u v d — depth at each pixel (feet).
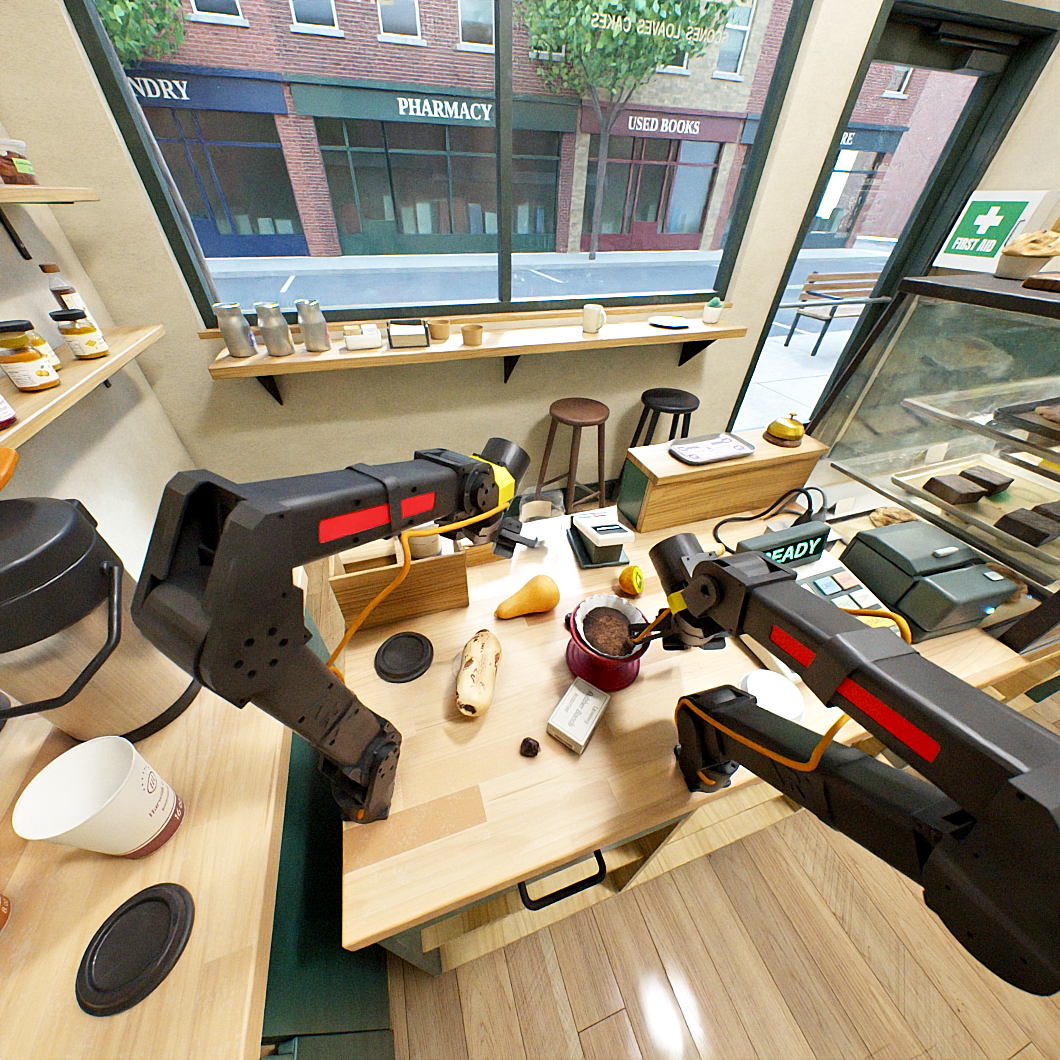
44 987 1.252
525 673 2.103
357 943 1.349
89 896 1.414
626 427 7.693
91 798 1.448
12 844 1.523
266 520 0.717
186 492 0.781
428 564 2.141
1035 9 5.465
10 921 1.363
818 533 2.373
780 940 3.516
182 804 1.603
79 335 3.301
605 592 2.544
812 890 3.774
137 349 3.820
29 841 1.531
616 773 1.743
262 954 1.352
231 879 1.455
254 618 0.761
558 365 6.519
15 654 1.372
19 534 1.319
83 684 1.418
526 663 2.148
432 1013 3.171
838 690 0.980
